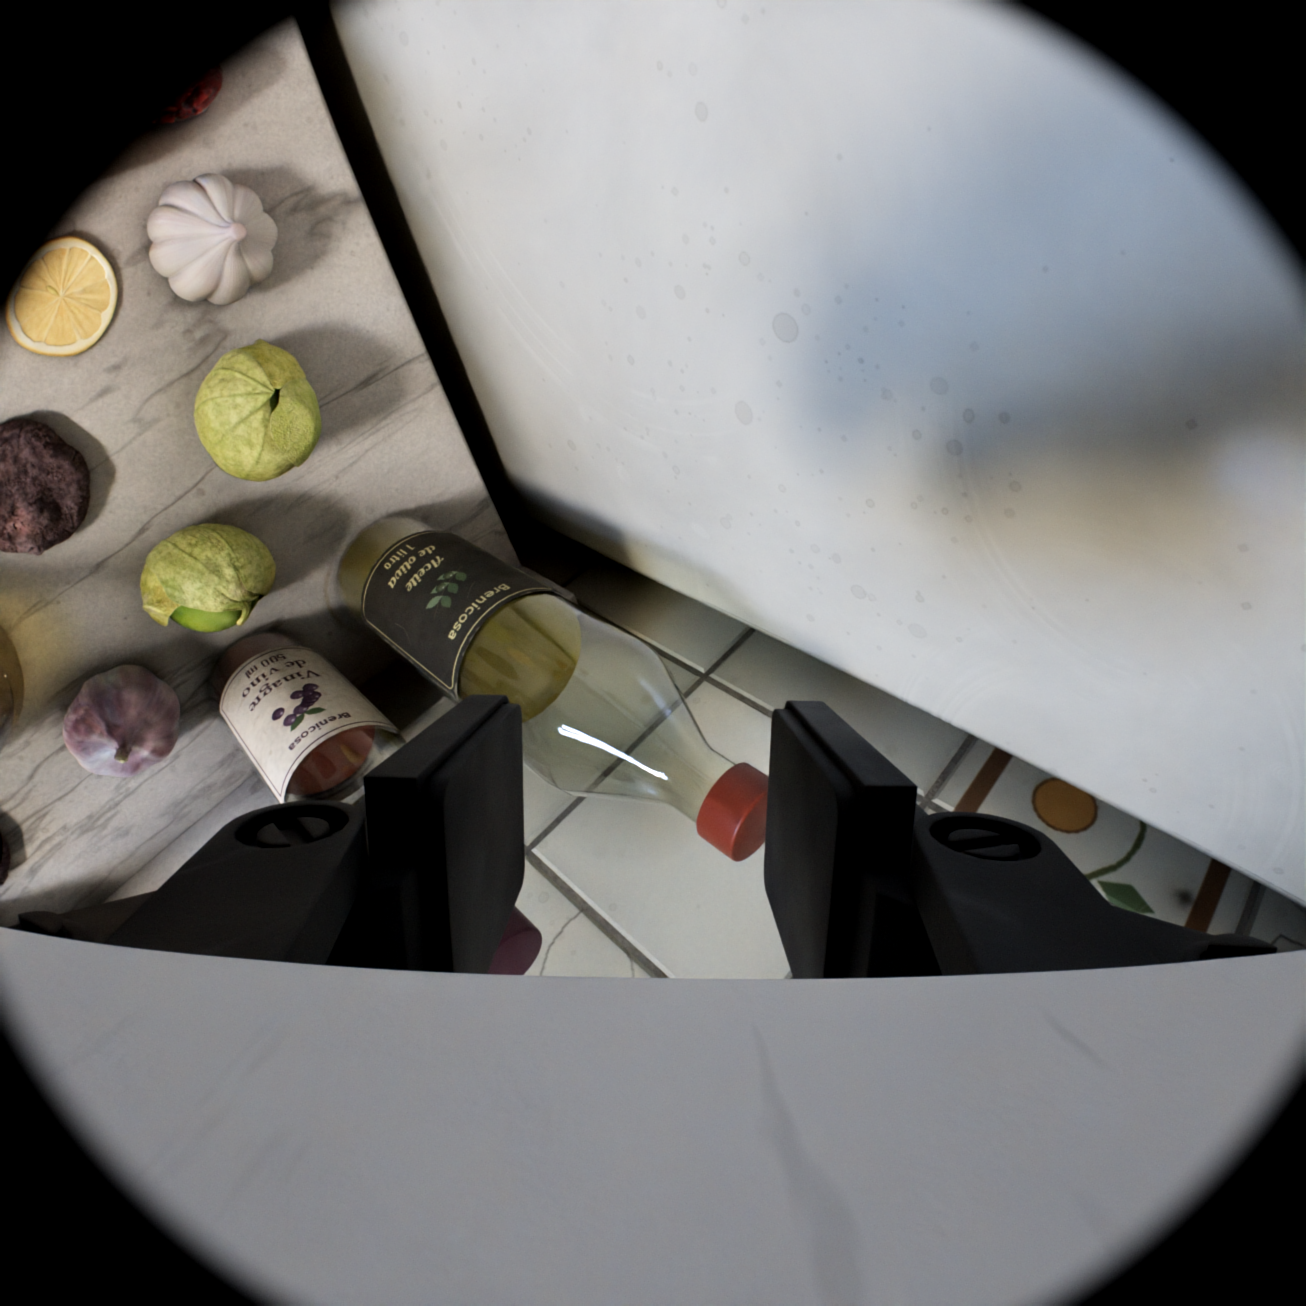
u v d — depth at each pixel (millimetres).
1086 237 147
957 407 204
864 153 169
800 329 225
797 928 79
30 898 316
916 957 55
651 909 319
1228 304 133
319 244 298
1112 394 168
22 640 273
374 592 350
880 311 200
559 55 207
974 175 155
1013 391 188
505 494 490
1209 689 202
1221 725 207
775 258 212
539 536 545
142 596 287
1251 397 143
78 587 284
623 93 204
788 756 87
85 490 262
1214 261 129
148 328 262
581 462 385
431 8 223
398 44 249
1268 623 174
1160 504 178
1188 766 227
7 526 243
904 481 238
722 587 369
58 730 301
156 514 299
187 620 293
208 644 345
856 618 308
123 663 314
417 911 61
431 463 399
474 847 74
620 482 371
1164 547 185
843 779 67
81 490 260
